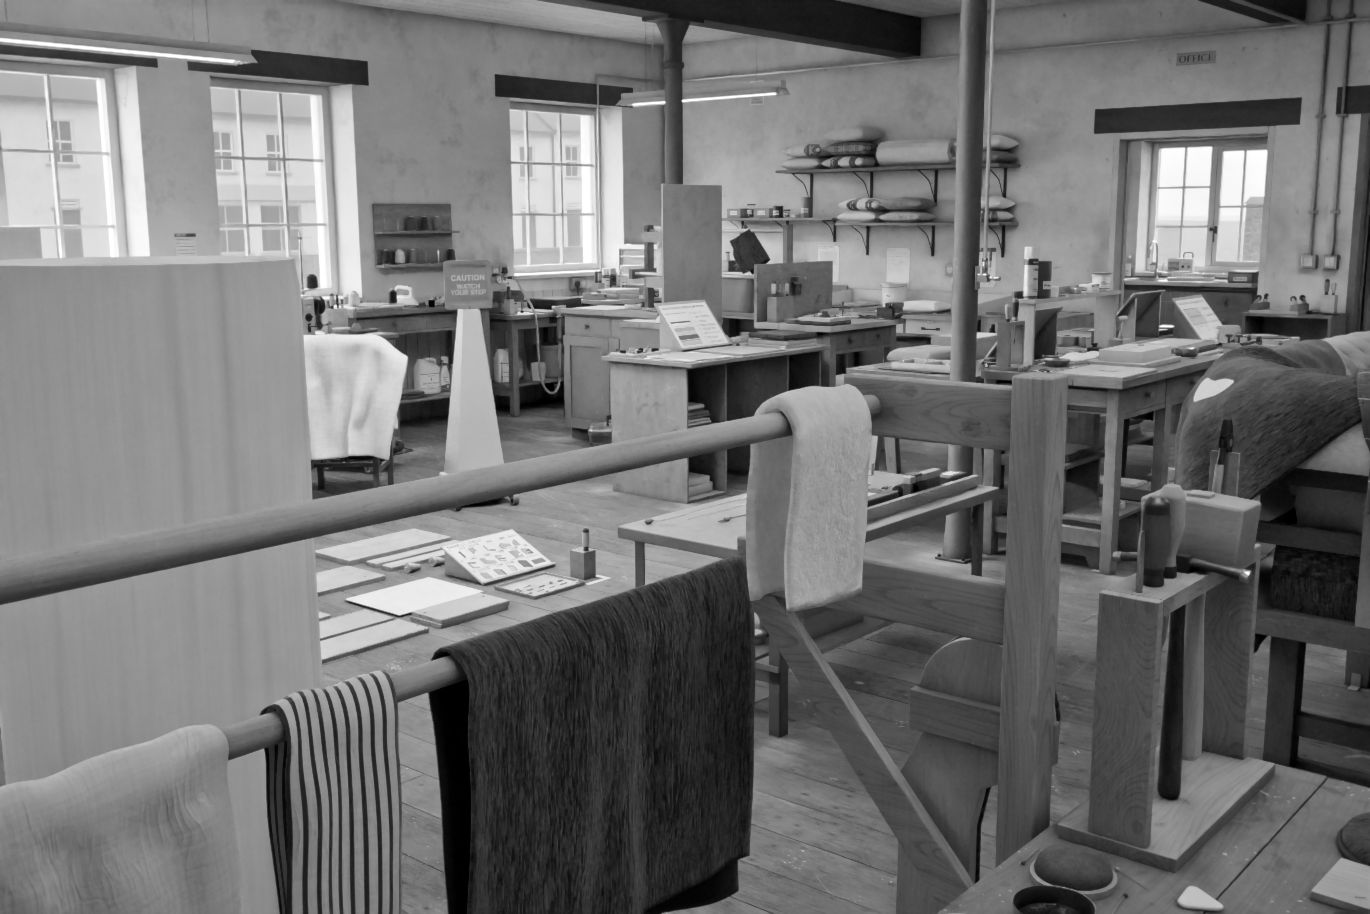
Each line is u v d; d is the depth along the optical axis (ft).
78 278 7.694
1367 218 28.378
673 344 25.348
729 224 38.708
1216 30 29.421
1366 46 27.590
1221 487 5.098
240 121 30.396
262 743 3.809
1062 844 4.558
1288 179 28.892
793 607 4.707
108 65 27.348
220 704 8.356
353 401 23.366
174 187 28.365
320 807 3.931
